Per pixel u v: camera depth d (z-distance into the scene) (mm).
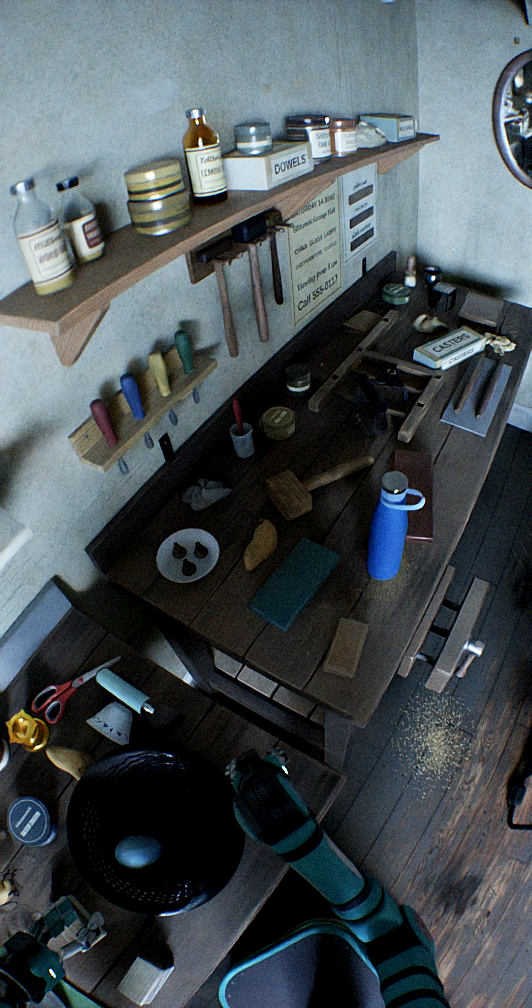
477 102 1304
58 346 735
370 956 470
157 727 768
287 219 1067
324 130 854
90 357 828
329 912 1273
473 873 1280
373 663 899
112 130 606
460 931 1161
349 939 1026
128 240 677
